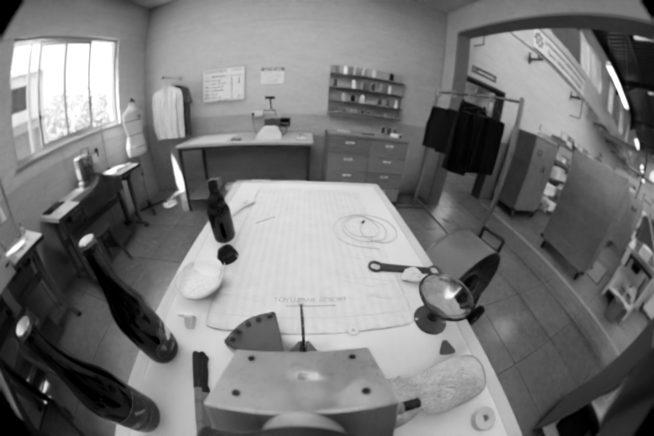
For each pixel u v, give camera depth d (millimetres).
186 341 337
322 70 2314
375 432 94
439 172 2834
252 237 682
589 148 3168
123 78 1477
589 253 1313
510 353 983
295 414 89
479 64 2295
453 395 231
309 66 2271
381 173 2611
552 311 1216
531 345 985
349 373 138
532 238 2410
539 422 433
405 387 269
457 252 905
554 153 2400
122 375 612
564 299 1303
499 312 1334
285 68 2249
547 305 1295
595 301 1120
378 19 1987
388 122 2737
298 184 1114
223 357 330
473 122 1533
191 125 2418
